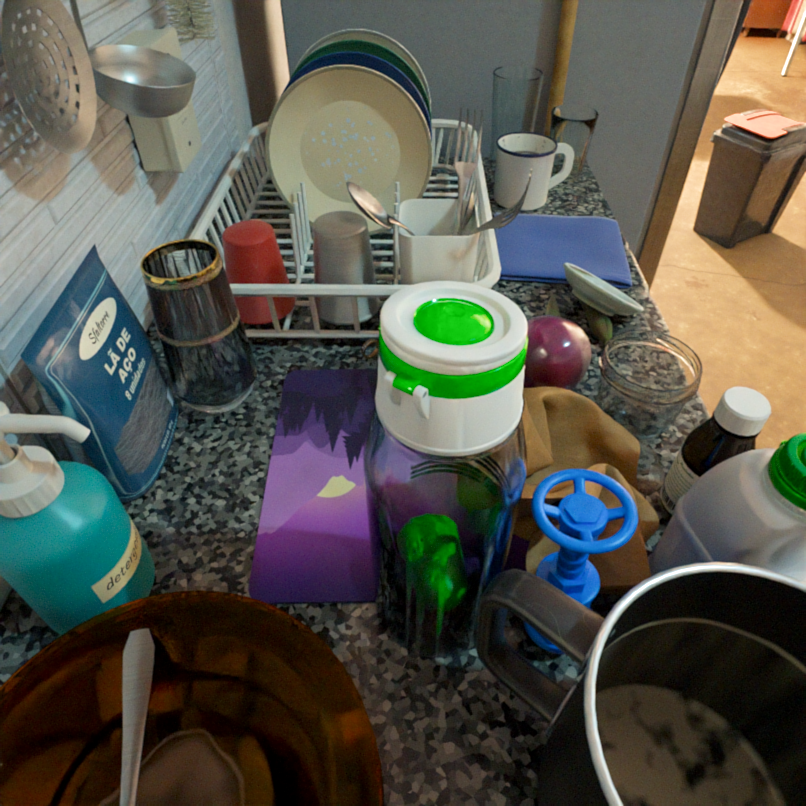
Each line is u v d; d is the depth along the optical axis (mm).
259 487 482
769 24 5170
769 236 2678
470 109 954
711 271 2466
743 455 326
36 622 400
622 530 294
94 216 519
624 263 707
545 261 711
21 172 416
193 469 496
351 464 496
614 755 340
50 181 452
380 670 378
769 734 323
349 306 593
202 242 474
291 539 444
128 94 455
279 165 684
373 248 748
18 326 418
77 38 419
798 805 307
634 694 364
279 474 488
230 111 883
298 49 897
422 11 859
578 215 810
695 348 2106
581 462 479
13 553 326
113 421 421
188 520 459
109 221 541
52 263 457
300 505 466
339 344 612
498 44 887
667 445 512
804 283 2404
